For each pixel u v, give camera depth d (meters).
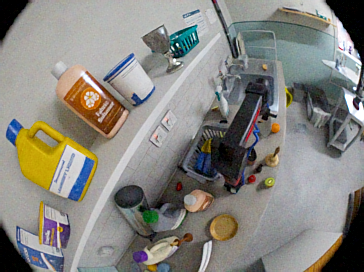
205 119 0.917
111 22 0.295
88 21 0.228
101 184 0.235
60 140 0.211
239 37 1.071
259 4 0.650
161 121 0.608
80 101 0.218
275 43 0.955
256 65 0.969
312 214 0.523
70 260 0.123
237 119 0.279
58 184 0.184
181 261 0.427
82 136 0.352
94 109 0.250
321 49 0.455
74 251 0.145
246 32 1.161
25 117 0.165
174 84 0.316
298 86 1.202
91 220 0.197
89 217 0.195
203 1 0.621
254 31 1.070
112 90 0.404
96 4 0.206
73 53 0.246
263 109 0.385
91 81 0.229
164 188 0.756
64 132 0.296
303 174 0.861
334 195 0.379
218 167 0.301
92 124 0.262
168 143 0.693
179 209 0.529
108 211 0.463
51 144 0.261
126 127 0.308
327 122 0.806
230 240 0.409
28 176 0.116
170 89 0.310
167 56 0.331
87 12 0.202
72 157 0.221
